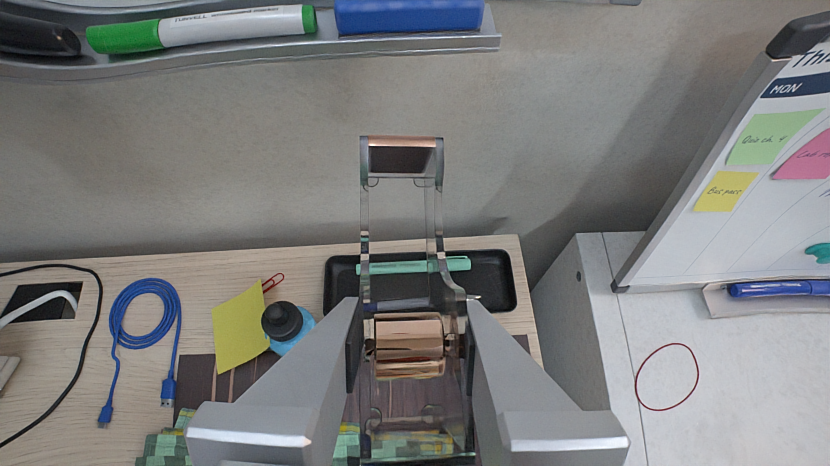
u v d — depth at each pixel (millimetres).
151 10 237
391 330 157
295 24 231
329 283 479
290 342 411
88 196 433
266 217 503
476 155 421
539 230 584
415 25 229
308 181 442
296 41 228
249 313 450
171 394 424
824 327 461
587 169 456
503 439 88
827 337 456
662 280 447
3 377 428
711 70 330
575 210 538
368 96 341
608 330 461
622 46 309
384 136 185
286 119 358
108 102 318
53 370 439
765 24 293
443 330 160
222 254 503
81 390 430
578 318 510
